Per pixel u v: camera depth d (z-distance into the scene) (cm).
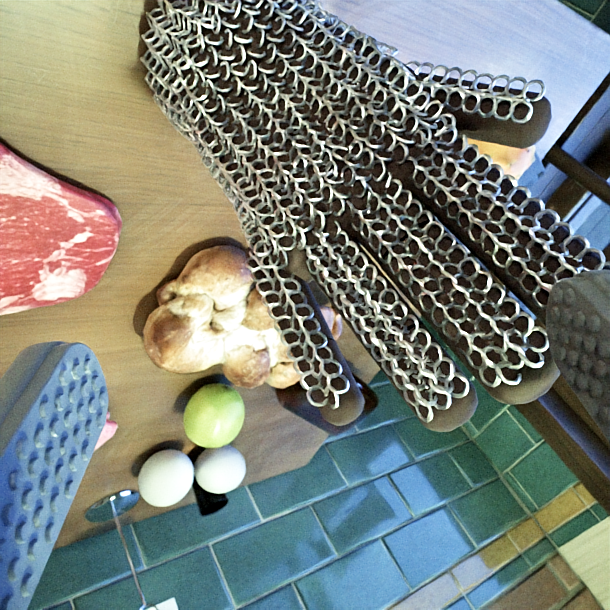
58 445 8.8
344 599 83.3
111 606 69.0
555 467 110.5
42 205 31.0
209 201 39.5
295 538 87.3
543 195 109.5
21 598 7.3
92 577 70.5
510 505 114.9
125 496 67.8
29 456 7.9
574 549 108.6
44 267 34.2
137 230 38.1
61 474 8.6
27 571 7.5
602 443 110.4
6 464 7.4
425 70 40.8
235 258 41.9
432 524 101.8
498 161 44.0
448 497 108.7
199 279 40.9
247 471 85.0
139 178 35.0
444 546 99.2
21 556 7.4
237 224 42.8
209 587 75.9
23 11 25.1
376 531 95.1
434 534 100.3
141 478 61.7
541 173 55.3
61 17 26.1
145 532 77.7
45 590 67.2
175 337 41.5
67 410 9.2
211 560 78.8
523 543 108.3
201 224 40.8
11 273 33.3
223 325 43.9
